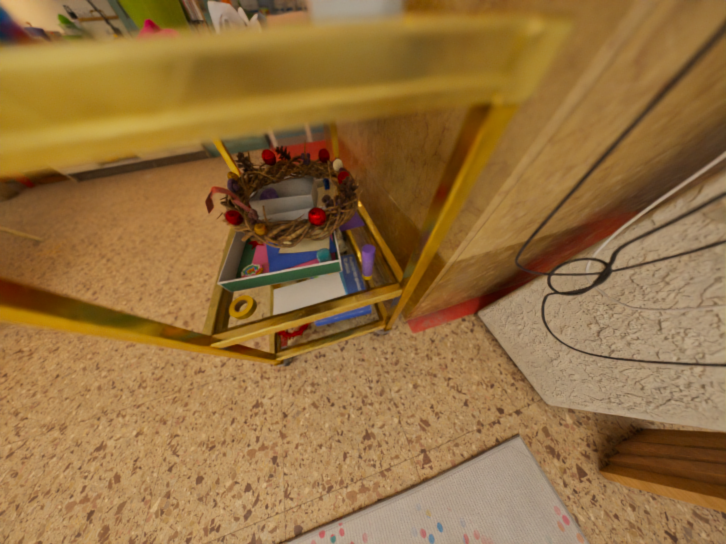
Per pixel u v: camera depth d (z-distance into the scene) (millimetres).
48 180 1931
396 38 66
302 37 59
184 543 385
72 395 586
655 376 292
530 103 155
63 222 1351
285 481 439
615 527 363
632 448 406
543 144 164
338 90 73
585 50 118
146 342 198
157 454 482
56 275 970
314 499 418
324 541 375
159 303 807
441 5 206
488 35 72
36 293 125
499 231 288
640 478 350
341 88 73
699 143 242
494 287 665
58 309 133
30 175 1863
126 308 800
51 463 480
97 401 571
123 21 1248
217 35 54
